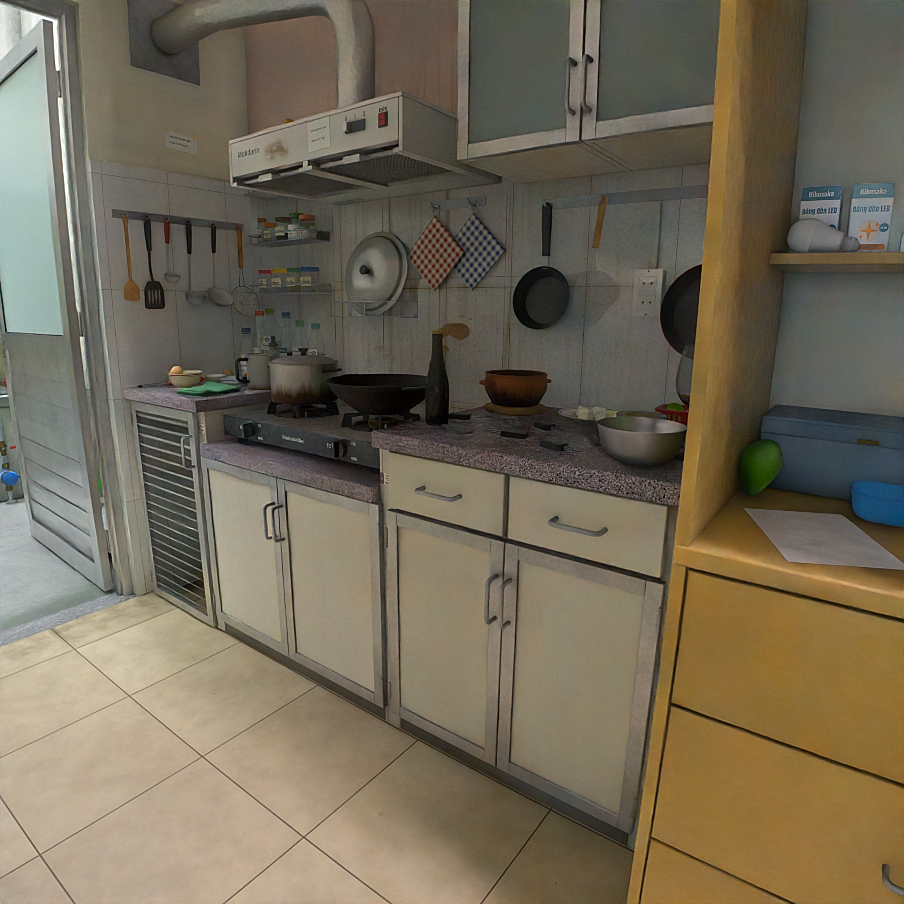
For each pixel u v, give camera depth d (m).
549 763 1.304
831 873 0.722
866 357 1.069
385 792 1.391
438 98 1.858
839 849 0.711
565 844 1.250
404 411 1.715
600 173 1.570
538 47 1.290
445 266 1.907
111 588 2.357
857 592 0.651
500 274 1.832
